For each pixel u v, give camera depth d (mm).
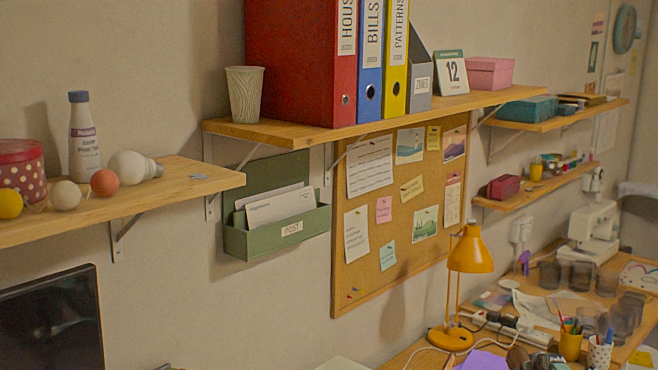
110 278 1215
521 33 2382
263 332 1584
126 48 1149
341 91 1231
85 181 1047
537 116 2138
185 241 1338
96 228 1172
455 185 2182
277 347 1636
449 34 1990
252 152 1237
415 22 1835
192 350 1412
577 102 2646
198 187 1056
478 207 2383
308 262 1668
